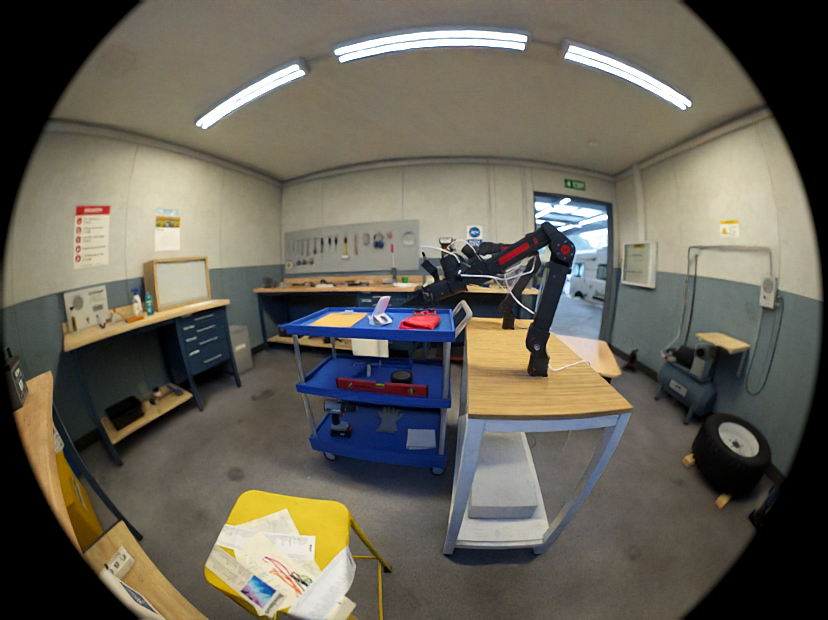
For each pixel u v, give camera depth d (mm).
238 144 1691
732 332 677
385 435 1202
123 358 974
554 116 1416
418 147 2388
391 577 524
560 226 7318
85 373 558
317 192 2997
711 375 867
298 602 145
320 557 247
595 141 1579
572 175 2364
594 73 734
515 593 390
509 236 2707
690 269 1190
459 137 2106
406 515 848
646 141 1190
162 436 961
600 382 516
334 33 683
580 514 674
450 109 1594
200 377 1855
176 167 1298
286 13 434
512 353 785
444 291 684
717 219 745
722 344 644
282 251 3273
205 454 983
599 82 796
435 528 770
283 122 1553
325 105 1437
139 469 591
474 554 614
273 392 1900
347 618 155
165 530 361
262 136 1691
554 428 430
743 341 546
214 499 698
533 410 448
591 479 430
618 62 515
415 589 470
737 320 627
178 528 421
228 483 838
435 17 609
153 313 1102
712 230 833
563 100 1159
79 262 514
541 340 577
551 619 221
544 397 493
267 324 3052
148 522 331
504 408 470
